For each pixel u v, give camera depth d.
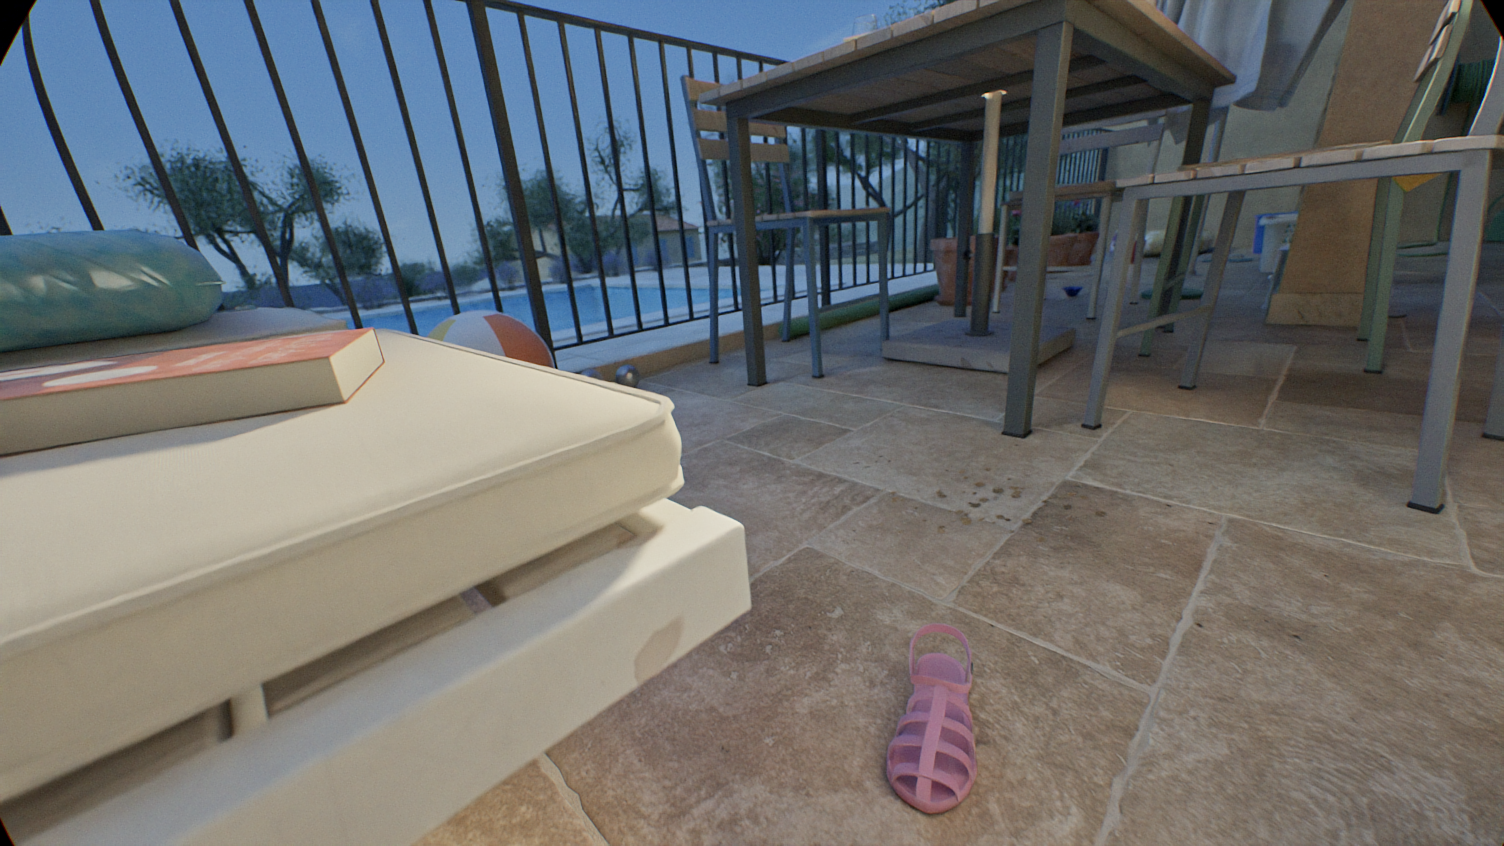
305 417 0.232
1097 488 0.863
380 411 0.233
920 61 0.996
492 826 0.428
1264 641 0.545
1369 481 0.822
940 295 2.782
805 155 2.200
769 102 1.252
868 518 0.831
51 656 0.126
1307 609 0.582
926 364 1.668
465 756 0.167
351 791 0.146
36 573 0.138
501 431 0.214
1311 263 1.731
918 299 2.811
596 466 0.216
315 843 0.143
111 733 0.135
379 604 0.171
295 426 0.221
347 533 0.160
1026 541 0.740
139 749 0.148
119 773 0.141
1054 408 1.220
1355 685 0.491
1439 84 1.096
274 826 0.136
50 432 0.213
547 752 0.487
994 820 0.403
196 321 0.668
